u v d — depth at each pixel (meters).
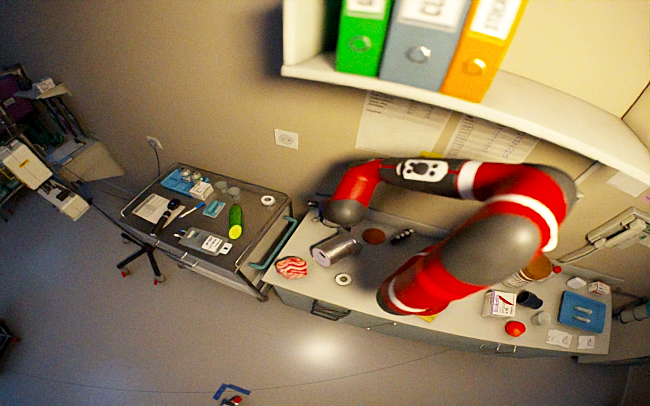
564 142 0.272
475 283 0.289
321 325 1.572
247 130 0.928
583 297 0.817
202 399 1.135
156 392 1.117
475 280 0.286
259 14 0.511
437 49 0.250
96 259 1.761
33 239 1.796
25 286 1.463
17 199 2.106
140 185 1.965
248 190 1.201
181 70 0.756
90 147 1.437
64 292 1.513
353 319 1.192
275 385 1.259
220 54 0.658
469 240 0.278
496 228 0.251
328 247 0.931
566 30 0.300
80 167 1.432
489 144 0.624
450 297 0.345
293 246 1.035
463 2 0.187
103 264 1.740
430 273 0.349
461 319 0.830
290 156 0.976
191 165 1.319
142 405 1.021
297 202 1.256
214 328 1.507
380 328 1.231
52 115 1.311
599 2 0.208
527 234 0.230
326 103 0.711
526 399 1.067
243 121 0.892
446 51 0.248
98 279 1.645
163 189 1.184
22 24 0.662
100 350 1.255
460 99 0.297
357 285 0.931
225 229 1.052
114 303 1.533
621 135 0.308
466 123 0.601
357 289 0.920
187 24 0.581
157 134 1.171
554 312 0.815
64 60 0.865
